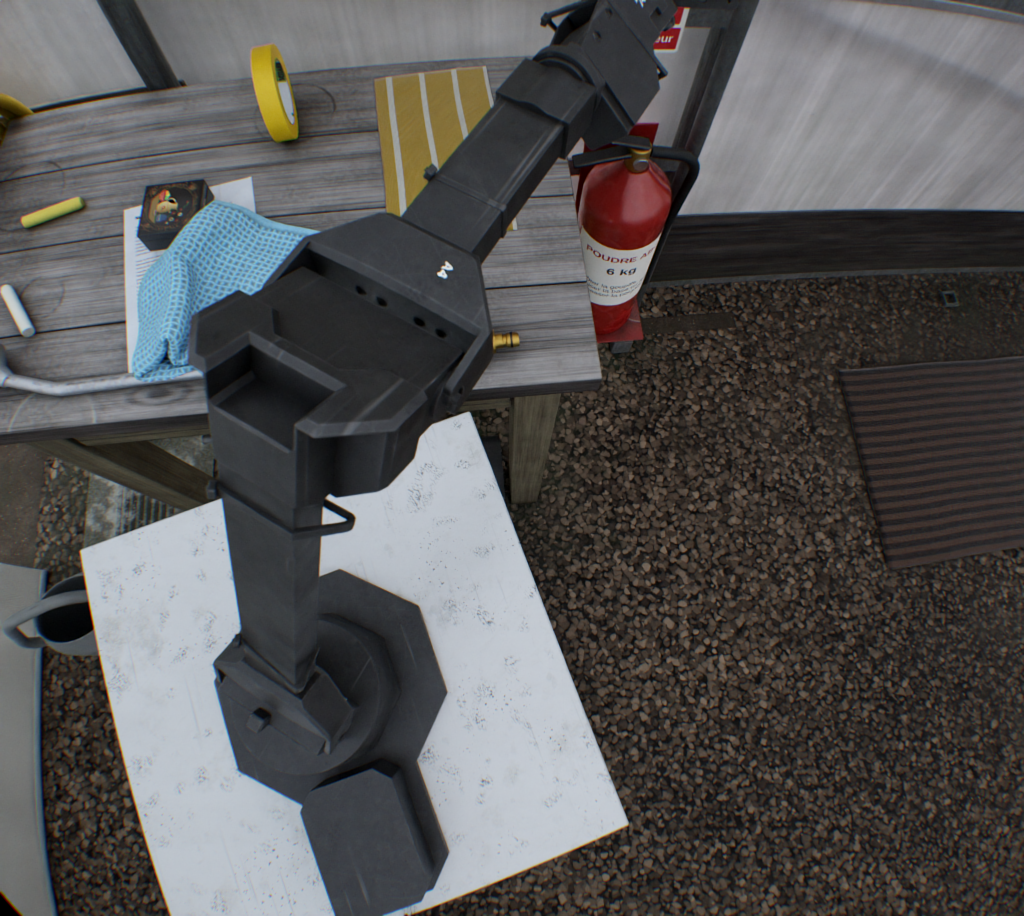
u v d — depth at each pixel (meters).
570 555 1.457
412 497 0.612
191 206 0.675
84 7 0.676
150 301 0.633
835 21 0.902
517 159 0.305
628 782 1.306
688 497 1.517
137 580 0.572
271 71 0.648
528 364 0.668
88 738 1.265
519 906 1.214
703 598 1.441
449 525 0.605
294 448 0.216
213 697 0.543
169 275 0.612
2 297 0.665
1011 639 1.437
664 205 0.957
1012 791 1.317
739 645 1.410
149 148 0.741
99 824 1.207
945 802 1.309
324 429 0.209
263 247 0.690
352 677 0.481
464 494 0.616
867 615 1.444
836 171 1.266
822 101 1.070
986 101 1.076
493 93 0.790
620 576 1.448
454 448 0.631
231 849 0.502
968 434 1.603
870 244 1.553
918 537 1.504
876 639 1.426
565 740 0.549
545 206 0.735
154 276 0.636
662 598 1.436
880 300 1.730
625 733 1.338
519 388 0.667
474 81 0.793
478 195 0.294
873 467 1.558
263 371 0.236
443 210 0.291
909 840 1.280
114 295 0.671
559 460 1.531
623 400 1.591
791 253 1.565
